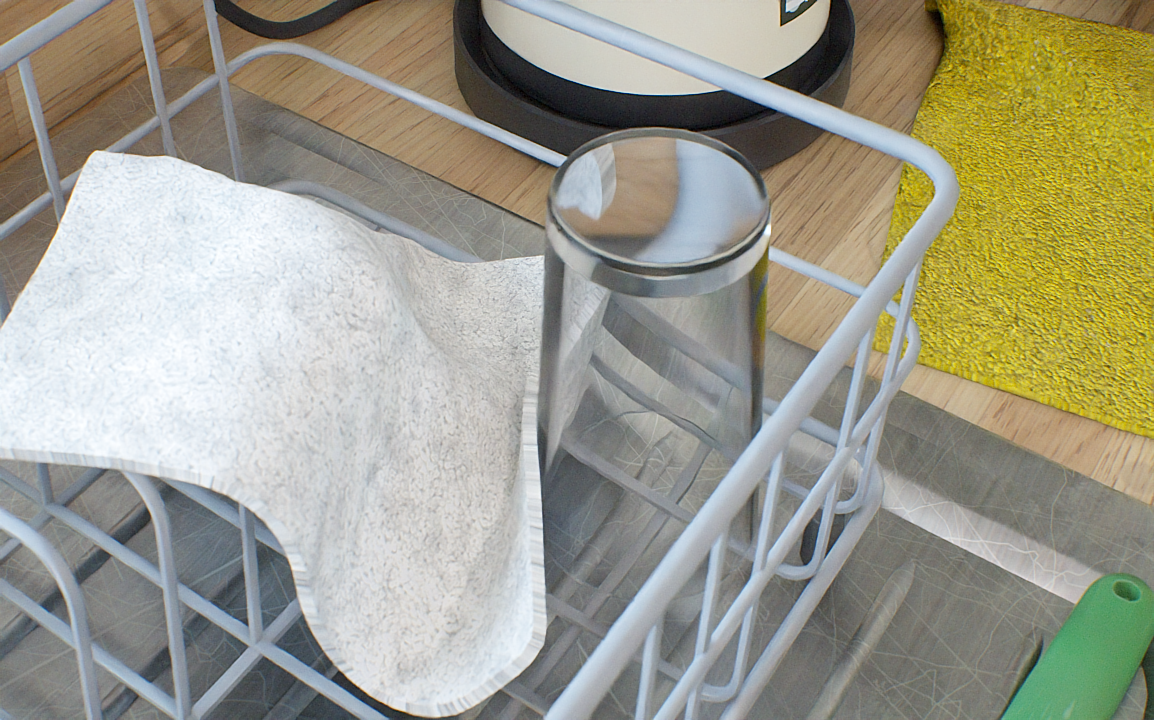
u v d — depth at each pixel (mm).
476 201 648
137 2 537
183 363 427
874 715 482
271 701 484
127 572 520
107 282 453
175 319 440
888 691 488
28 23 659
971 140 682
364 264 462
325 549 436
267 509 409
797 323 602
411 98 572
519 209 651
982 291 611
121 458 404
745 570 519
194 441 410
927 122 691
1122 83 714
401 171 662
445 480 486
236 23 692
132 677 457
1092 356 585
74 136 679
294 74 721
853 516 503
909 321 486
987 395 575
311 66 726
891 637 503
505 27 672
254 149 676
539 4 518
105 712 478
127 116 693
